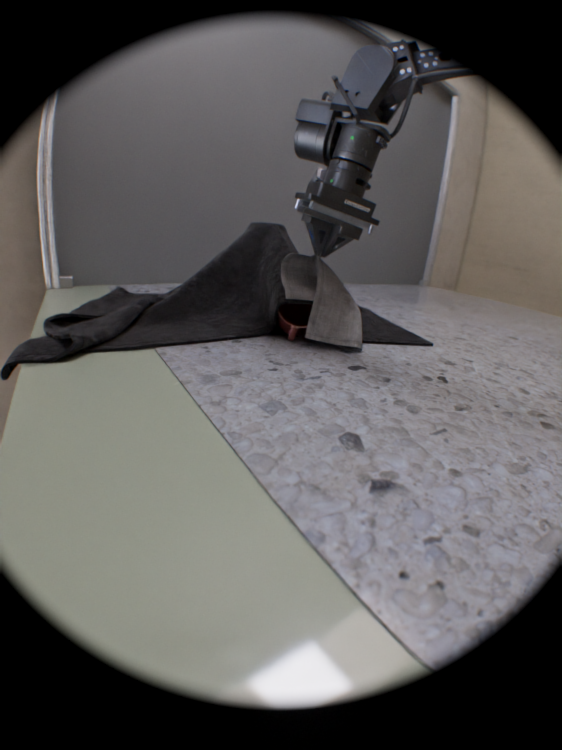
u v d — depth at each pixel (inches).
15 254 27.50
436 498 6.80
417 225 55.09
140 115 26.04
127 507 5.93
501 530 5.90
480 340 21.74
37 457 6.84
